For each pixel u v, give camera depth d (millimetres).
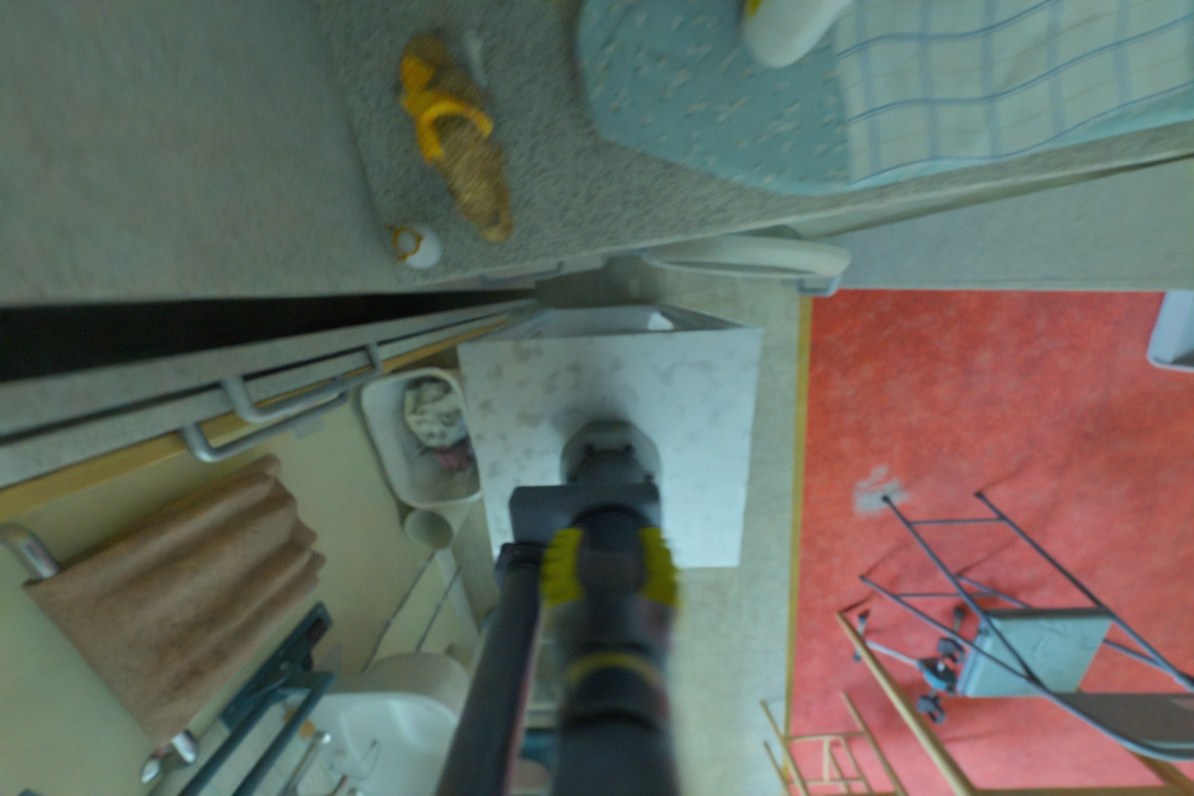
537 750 1268
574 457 517
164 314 726
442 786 221
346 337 336
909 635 1707
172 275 205
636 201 384
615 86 311
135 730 612
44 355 554
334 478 1093
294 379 339
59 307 588
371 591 1183
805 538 1560
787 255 603
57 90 169
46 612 494
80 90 177
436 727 1074
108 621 536
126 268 185
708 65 302
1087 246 442
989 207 545
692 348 501
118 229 184
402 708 1046
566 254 406
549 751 113
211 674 647
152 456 274
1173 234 374
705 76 305
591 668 128
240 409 273
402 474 1304
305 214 305
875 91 301
